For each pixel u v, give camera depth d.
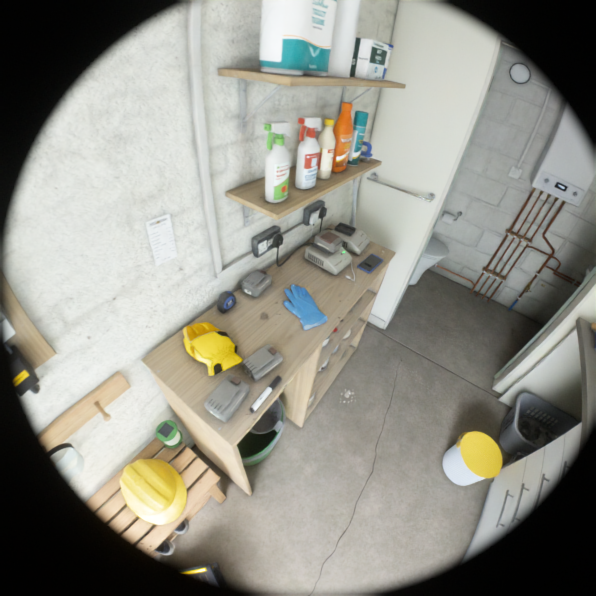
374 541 1.233
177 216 0.758
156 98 0.552
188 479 1.006
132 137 0.552
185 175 0.718
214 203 0.847
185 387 0.797
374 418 1.740
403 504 1.377
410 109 1.364
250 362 0.839
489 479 1.490
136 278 0.731
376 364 2.047
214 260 0.943
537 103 1.740
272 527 1.244
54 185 0.460
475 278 2.777
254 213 0.958
